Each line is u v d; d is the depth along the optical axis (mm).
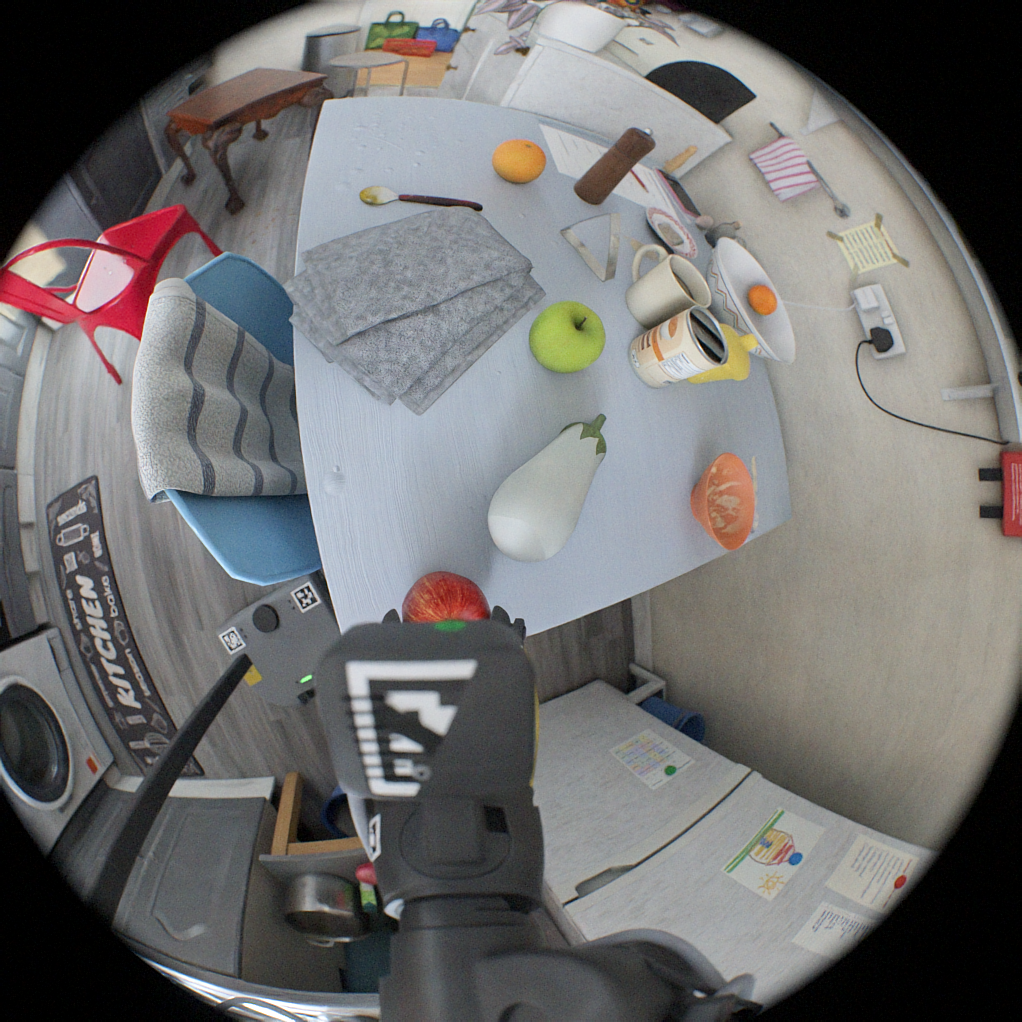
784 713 676
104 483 663
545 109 355
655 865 408
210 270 200
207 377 235
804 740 590
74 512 598
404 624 93
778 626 717
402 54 744
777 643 719
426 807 73
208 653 824
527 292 333
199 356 214
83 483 613
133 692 687
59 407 520
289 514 402
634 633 1341
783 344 440
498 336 333
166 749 304
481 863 67
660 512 414
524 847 79
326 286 249
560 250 362
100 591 654
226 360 260
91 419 614
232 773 820
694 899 288
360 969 385
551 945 430
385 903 59
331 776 953
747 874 284
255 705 875
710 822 461
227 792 738
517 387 346
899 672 340
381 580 307
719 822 449
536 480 282
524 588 353
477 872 64
